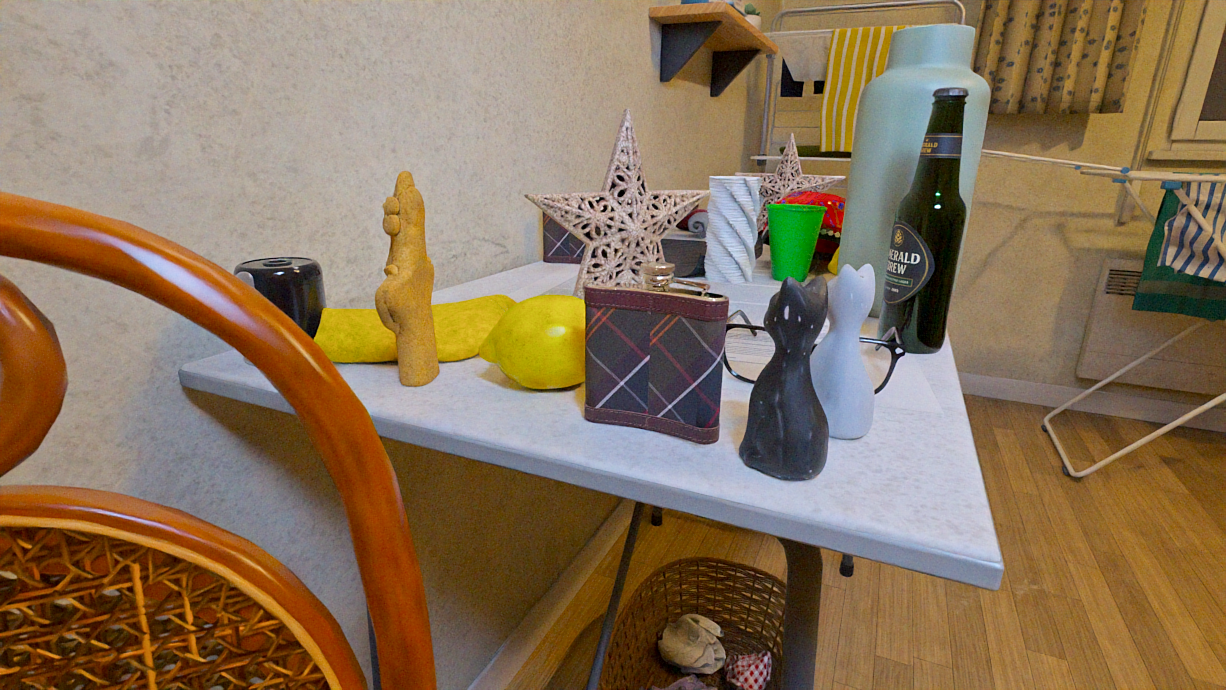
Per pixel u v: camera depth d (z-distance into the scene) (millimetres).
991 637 1275
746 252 865
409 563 235
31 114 418
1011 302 2431
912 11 2304
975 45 2135
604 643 678
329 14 617
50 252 188
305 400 215
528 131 968
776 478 352
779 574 1453
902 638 1268
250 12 544
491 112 876
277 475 636
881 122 633
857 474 359
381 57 684
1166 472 1963
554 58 1008
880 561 311
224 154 541
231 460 587
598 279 565
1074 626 1309
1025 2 2026
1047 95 2106
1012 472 1944
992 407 2446
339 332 510
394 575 231
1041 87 2072
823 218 904
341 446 220
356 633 773
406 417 424
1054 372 2437
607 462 368
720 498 339
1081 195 2249
